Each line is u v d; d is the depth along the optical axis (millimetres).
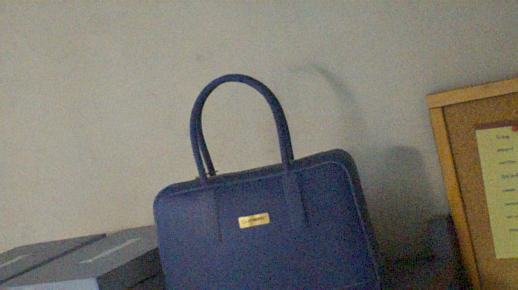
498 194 1446
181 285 1338
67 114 1793
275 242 1305
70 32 1755
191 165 1694
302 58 1562
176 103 1684
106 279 1330
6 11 1811
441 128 1461
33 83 1815
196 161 1329
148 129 1720
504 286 1470
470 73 1446
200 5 1627
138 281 1387
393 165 1528
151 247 1442
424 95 1484
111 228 1797
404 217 1536
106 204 1792
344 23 1519
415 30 1471
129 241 1545
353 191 1303
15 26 1808
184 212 1327
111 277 1339
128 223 1778
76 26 1747
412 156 1511
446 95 1448
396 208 1539
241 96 1625
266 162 1627
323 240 1302
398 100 1504
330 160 1303
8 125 1861
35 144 1840
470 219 1474
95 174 1790
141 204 1757
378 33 1498
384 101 1514
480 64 1437
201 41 1639
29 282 1393
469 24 1433
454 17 1441
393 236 1550
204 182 1327
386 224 1552
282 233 1304
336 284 1306
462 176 1467
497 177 1442
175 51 1665
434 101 1458
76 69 1765
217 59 1632
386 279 1325
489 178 1448
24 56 1812
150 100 1706
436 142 1468
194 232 1325
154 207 1346
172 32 1661
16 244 1909
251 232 1309
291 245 1303
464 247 1480
